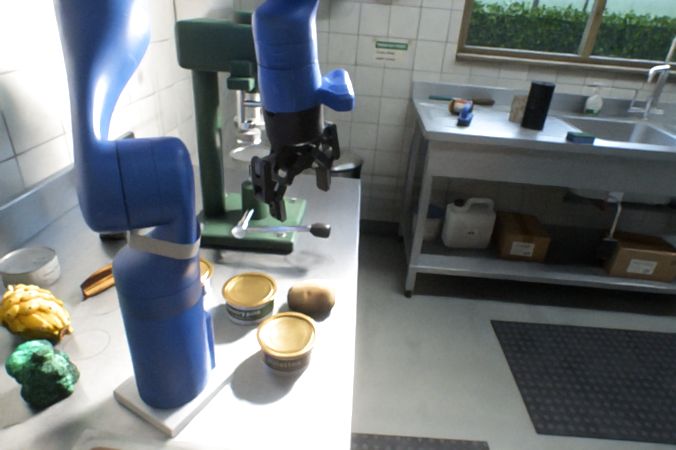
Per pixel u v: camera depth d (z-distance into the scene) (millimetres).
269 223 939
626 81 2229
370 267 2386
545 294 2278
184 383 520
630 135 2198
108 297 726
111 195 386
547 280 2075
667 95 2252
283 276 817
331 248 919
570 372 1789
